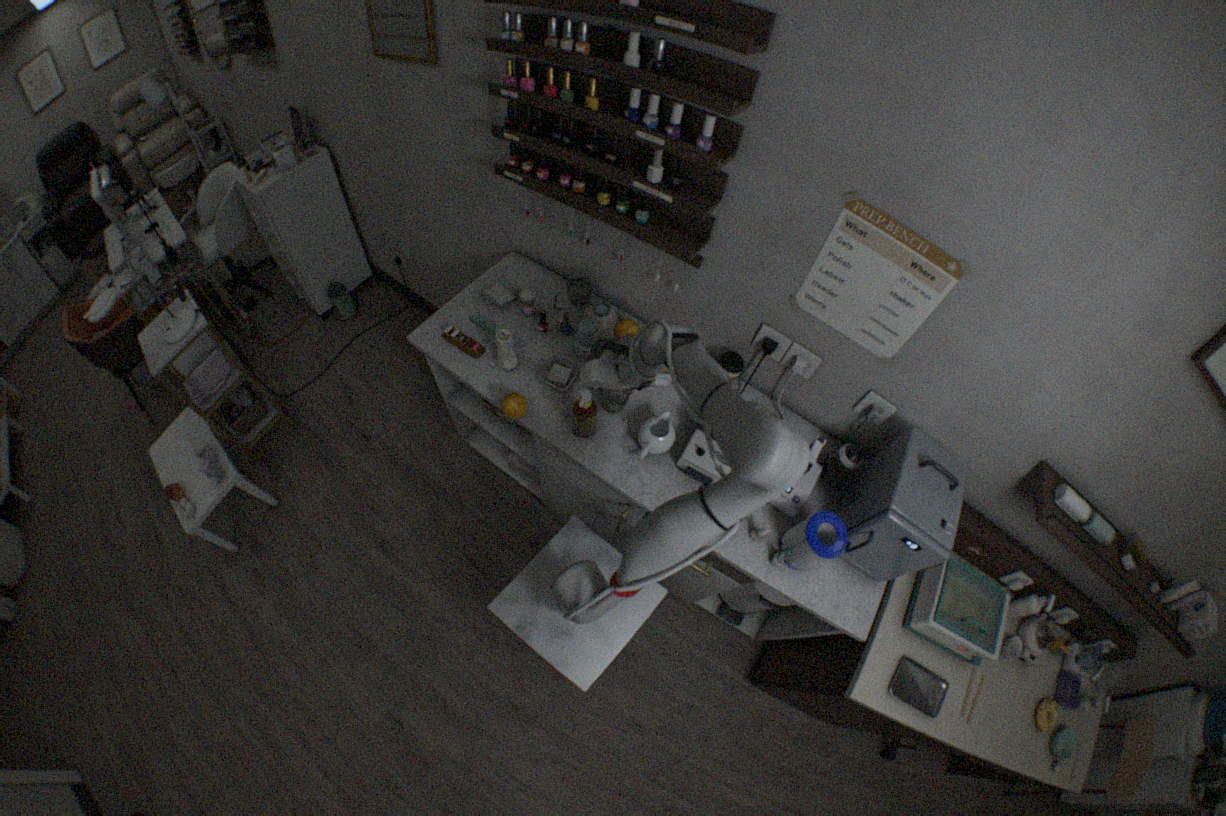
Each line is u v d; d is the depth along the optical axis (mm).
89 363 1791
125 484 1457
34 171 1413
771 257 874
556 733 1278
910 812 1044
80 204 1660
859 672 819
